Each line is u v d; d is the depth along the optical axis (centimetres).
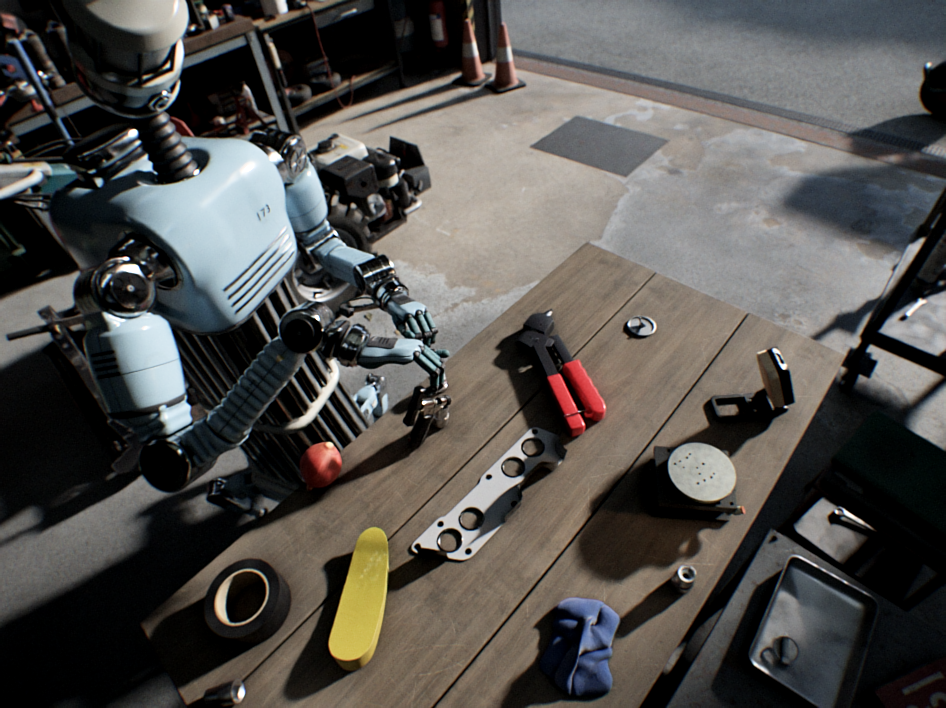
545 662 68.4
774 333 104.6
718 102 356.0
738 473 85.0
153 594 160.1
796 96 353.9
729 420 91.5
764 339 103.8
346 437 137.3
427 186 269.6
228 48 300.7
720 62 405.4
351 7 356.4
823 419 179.8
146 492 186.0
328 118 395.8
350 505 88.1
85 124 324.2
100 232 82.6
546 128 348.4
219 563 82.9
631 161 309.2
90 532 176.7
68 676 145.1
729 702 86.0
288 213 111.4
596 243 258.7
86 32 58.0
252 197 90.2
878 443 119.8
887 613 92.2
